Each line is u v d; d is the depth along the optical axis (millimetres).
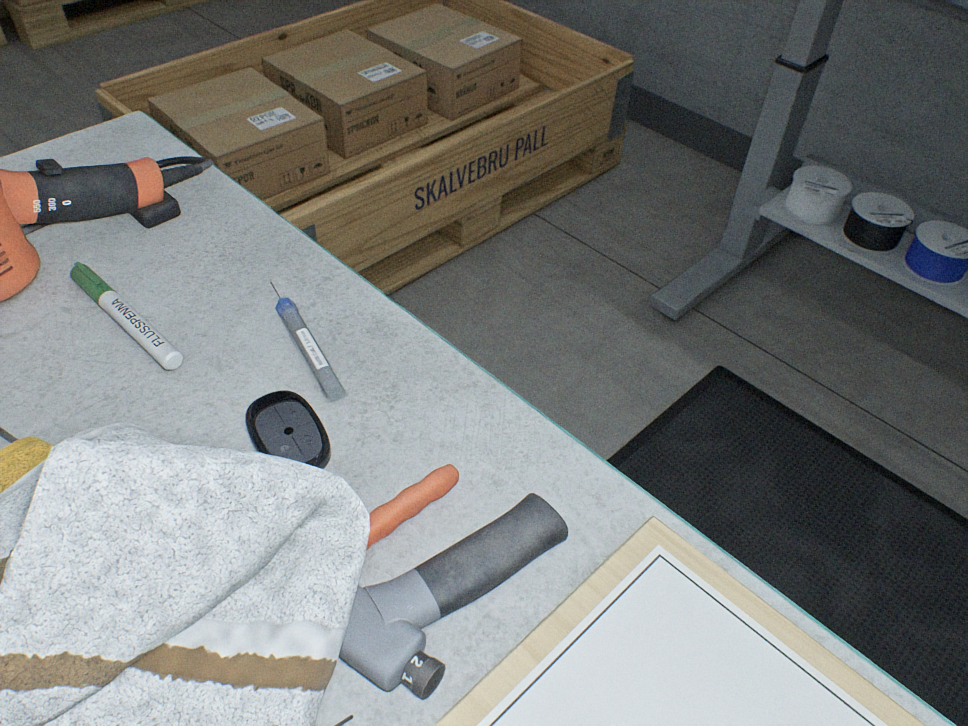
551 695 389
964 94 1901
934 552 1506
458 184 1944
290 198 2024
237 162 1899
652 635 413
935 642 1378
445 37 2353
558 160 2202
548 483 497
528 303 1985
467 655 418
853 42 2026
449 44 2322
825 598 1430
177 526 353
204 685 369
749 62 2256
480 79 2323
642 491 496
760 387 1808
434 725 378
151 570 349
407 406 538
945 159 2003
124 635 345
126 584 345
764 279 2084
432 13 2477
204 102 2030
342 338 583
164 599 351
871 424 1740
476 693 389
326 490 400
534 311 1965
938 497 1608
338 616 390
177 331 582
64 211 615
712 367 1848
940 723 401
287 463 391
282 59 2218
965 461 1676
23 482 413
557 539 452
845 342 1924
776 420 1727
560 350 1871
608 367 1837
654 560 444
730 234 2042
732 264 2044
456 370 564
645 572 439
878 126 2083
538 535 446
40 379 545
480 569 429
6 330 577
